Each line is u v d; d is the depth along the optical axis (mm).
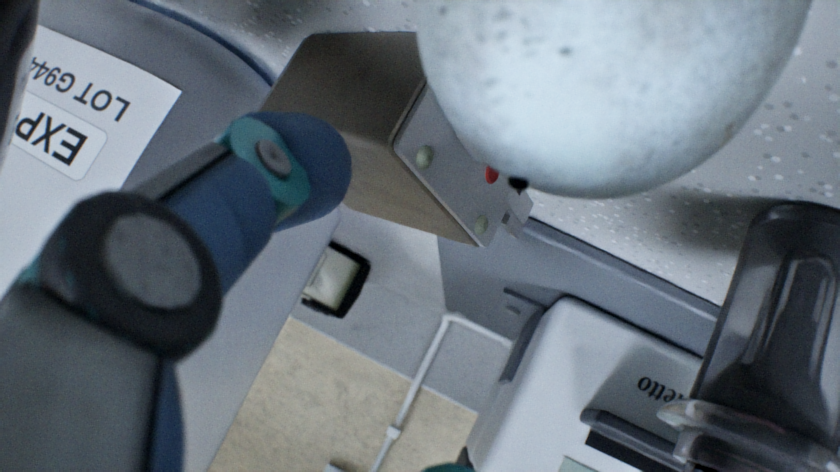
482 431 284
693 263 150
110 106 144
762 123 85
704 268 149
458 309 402
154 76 147
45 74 148
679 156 54
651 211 135
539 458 200
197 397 203
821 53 66
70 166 140
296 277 249
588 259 174
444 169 111
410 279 421
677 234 139
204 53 152
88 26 152
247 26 147
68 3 156
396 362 520
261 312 228
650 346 208
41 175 139
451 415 522
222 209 52
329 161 77
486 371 513
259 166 63
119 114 144
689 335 192
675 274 164
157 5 161
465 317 423
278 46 151
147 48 149
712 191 112
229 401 236
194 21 160
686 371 205
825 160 84
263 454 523
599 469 198
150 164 146
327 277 421
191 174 52
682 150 53
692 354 211
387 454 516
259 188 60
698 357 209
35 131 143
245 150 62
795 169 91
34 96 146
